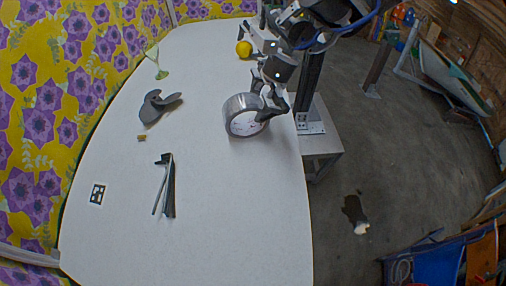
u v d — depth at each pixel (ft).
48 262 0.559
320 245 2.797
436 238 1.899
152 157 1.323
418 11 5.144
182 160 1.285
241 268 0.817
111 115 1.735
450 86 2.865
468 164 2.573
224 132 1.409
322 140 2.473
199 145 1.354
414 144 3.773
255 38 0.778
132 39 2.230
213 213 1.034
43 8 0.474
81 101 1.401
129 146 1.416
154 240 0.931
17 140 0.562
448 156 3.156
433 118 4.303
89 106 1.540
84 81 1.406
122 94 1.973
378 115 4.620
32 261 0.380
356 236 2.740
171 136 1.435
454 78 2.403
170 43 2.859
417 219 2.478
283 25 0.708
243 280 0.770
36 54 0.642
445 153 3.265
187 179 1.188
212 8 3.356
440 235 1.877
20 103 0.583
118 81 2.035
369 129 4.322
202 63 2.143
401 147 3.801
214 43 2.545
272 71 0.902
